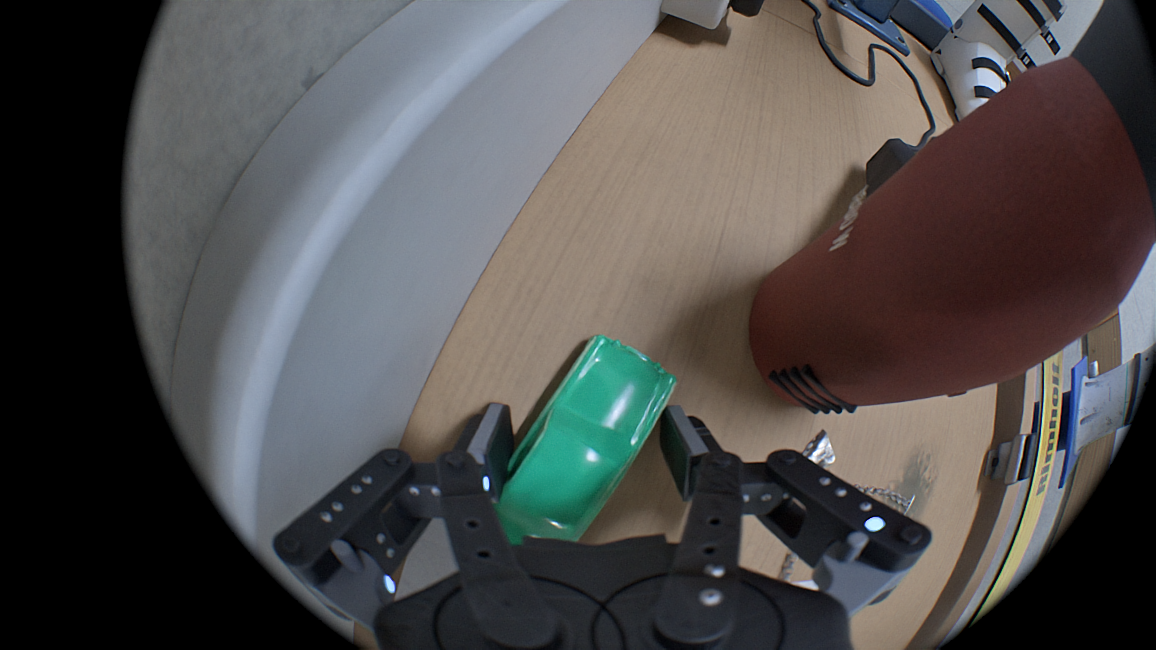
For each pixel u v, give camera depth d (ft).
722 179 0.637
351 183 0.178
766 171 0.671
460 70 0.251
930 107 1.098
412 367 0.314
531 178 0.506
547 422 0.313
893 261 0.232
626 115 0.673
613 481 0.285
